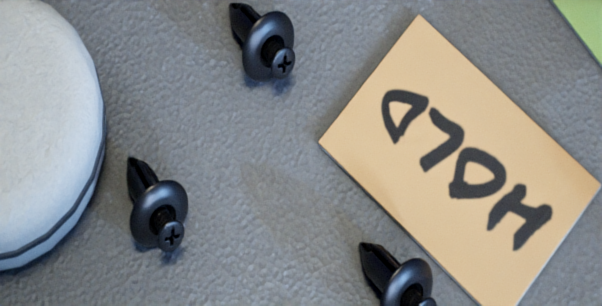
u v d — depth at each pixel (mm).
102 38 579
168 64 574
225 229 550
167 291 542
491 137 555
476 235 542
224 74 571
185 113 566
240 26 567
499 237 541
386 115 560
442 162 552
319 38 574
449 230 543
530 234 541
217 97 568
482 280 536
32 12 551
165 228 533
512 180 548
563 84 563
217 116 565
